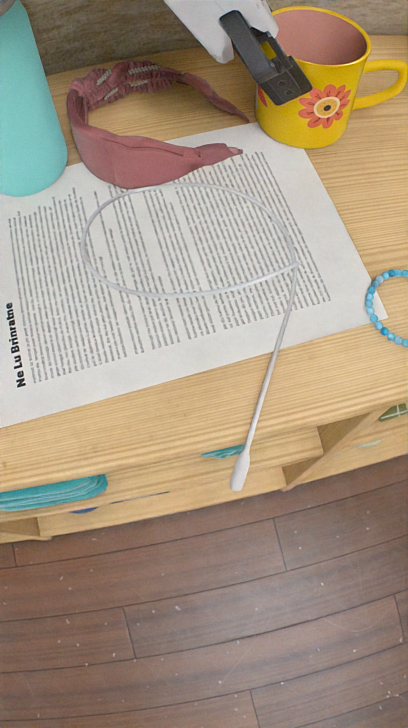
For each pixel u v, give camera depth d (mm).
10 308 384
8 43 282
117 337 374
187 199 416
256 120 449
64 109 459
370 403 357
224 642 997
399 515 1087
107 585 1042
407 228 407
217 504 1104
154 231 406
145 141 384
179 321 378
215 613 1020
